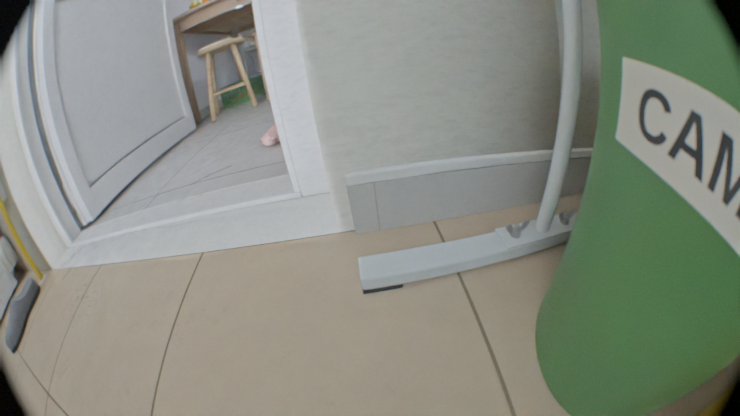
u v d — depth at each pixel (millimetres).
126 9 427
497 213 327
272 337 216
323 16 188
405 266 247
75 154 375
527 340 181
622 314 76
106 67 446
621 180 79
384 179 287
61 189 386
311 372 187
